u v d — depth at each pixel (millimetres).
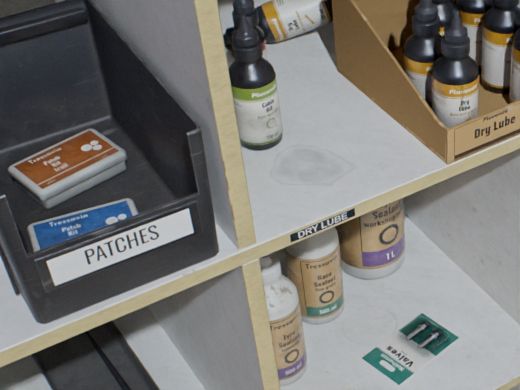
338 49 1009
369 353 1222
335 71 1031
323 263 1189
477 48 1004
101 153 882
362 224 1248
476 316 1273
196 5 684
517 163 1120
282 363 1153
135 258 776
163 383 1182
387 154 931
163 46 779
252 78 879
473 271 1309
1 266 811
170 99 774
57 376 1181
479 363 1216
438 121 906
